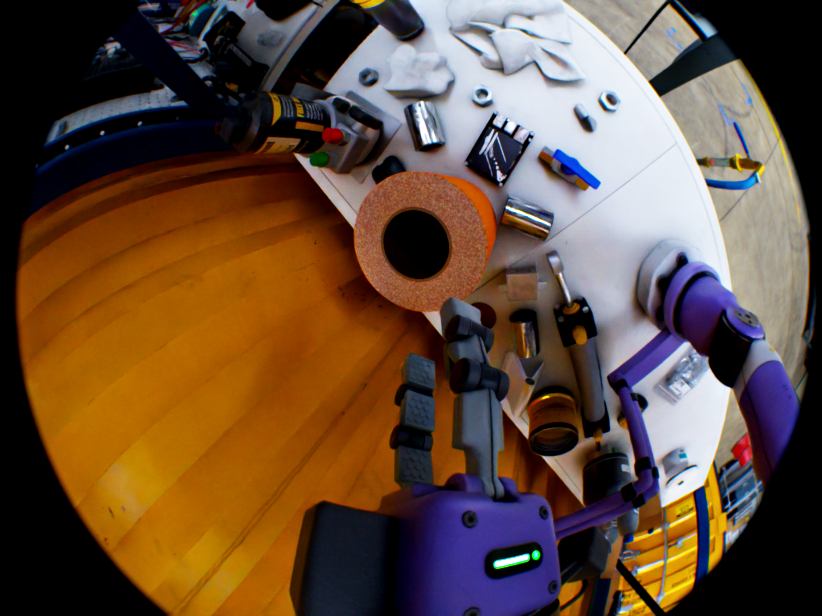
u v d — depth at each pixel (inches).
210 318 10.63
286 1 7.01
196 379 9.29
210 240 13.64
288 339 15.25
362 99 13.58
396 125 13.75
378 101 13.44
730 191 18.31
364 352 17.80
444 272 10.46
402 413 4.56
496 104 11.23
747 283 21.06
